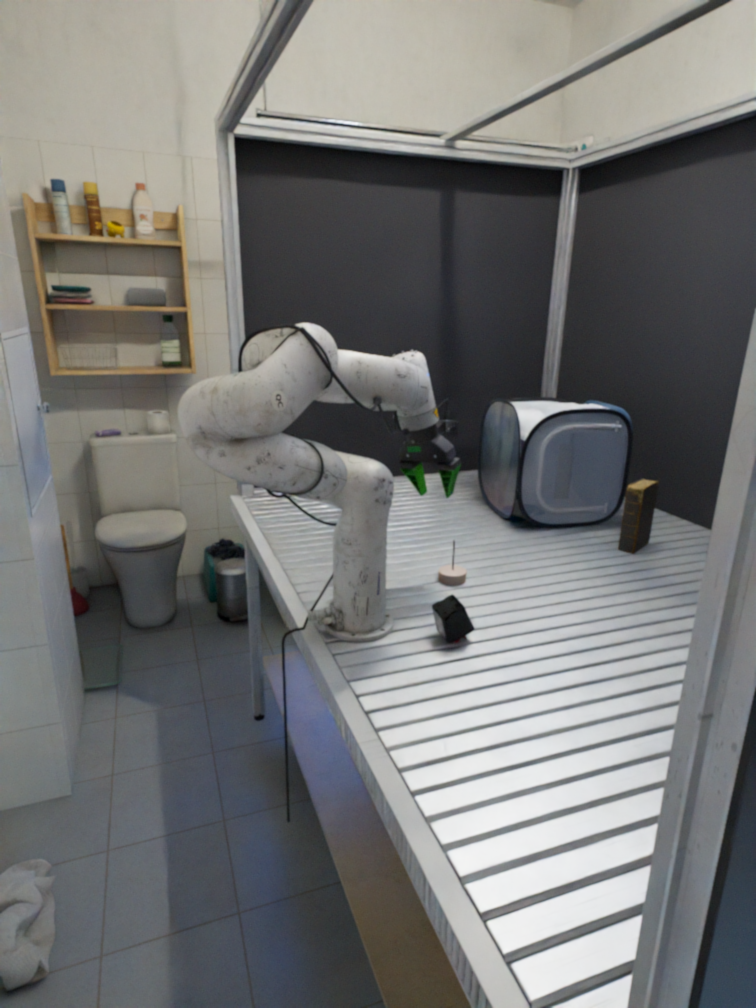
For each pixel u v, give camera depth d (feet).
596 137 10.304
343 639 3.639
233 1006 4.407
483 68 10.380
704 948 1.165
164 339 9.945
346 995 4.480
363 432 6.880
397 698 3.116
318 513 5.865
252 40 3.874
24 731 5.880
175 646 8.891
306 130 5.701
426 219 6.434
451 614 3.552
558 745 2.806
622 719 2.993
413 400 3.468
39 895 4.949
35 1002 4.437
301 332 2.730
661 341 5.910
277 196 5.893
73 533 10.352
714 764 1.096
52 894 5.036
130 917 5.017
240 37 9.138
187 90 9.106
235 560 9.685
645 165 5.913
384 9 9.652
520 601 4.168
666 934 1.279
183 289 9.650
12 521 5.311
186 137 9.265
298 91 9.577
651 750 2.790
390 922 4.168
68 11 8.433
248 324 6.135
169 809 6.055
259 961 4.696
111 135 8.961
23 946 4.546
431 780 2.585
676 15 3.591
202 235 9.697
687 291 5.592
